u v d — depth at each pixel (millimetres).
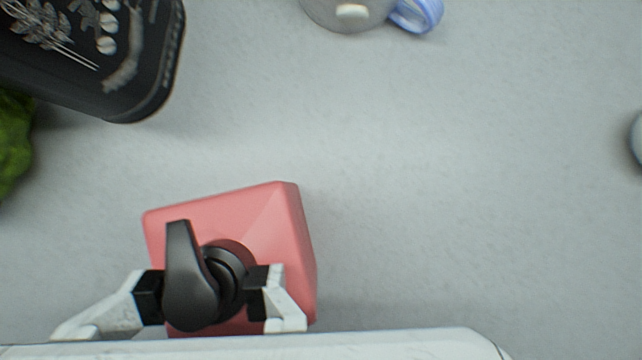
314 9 292
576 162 314
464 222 313
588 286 313
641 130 283
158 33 271
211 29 314
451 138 314
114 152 311
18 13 155
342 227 312
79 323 124
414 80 314
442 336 103
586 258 313
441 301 312
